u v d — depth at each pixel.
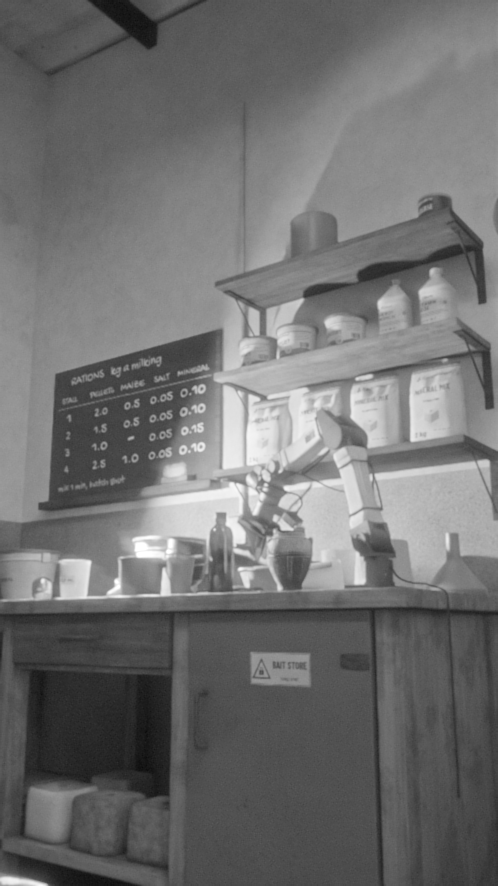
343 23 2.813
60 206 3.607
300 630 1.785
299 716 1.748
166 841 1.978
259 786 1.776
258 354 2.545
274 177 2.876
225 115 3.082
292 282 2.569
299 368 2.428
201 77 3.202
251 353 2.551
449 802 1.770
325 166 2.747
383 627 1.681
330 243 2.498
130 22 3.280
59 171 3.659
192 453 2.852
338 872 1.631
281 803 1.736
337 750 1.681
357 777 1.644
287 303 2.739
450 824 1.759
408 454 2.149
